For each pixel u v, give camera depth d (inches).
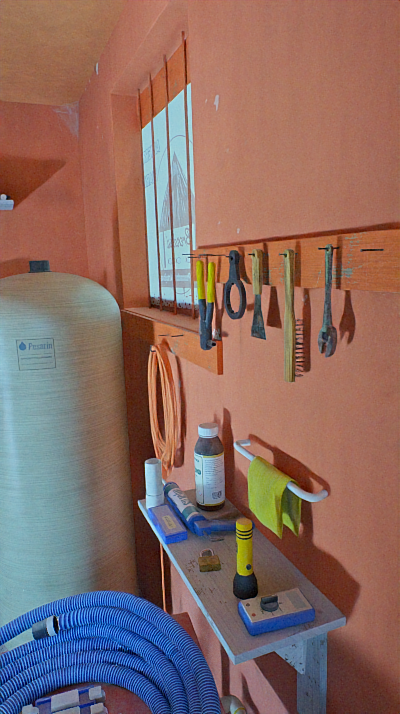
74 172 127.74
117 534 79.39
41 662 54.67
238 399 53.51
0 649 96.06
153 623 54.68
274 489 42.38
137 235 98.18
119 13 79.78
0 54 93.35
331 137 34.86
